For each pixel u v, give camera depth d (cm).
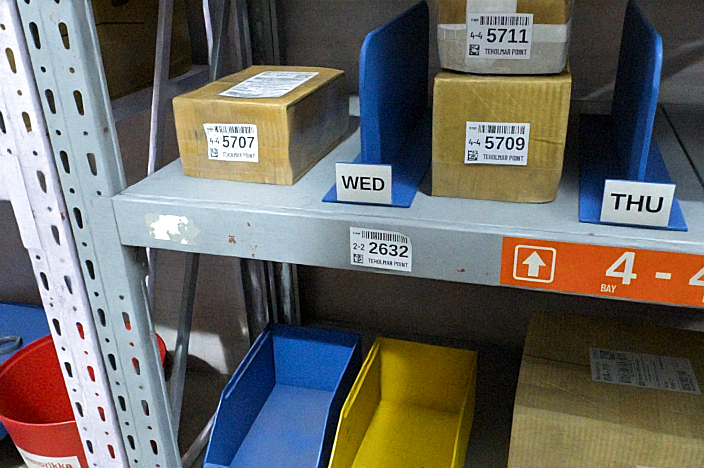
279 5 105.3
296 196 66.6
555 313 96.9
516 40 58.4
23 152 69.0
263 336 105.1
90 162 134.0
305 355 108.3
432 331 127.6
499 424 102.3
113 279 72.5
